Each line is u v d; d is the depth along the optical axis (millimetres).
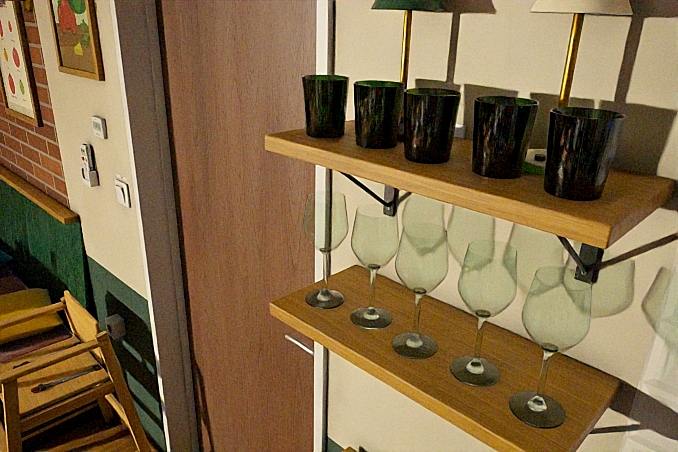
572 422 673
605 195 577
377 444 1193
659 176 658
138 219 1764
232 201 1557
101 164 1903
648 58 634
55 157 2235
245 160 1458
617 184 617
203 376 2011
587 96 694
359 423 1220
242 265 1609
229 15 1346
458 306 931
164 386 2009
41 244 2635
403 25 782
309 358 1485
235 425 1924
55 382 1935
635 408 755
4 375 1711
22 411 1794
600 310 754
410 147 765
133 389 2292
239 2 1305
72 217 2188
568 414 687
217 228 1658
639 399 747
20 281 2829
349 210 1063
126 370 2293
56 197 2363
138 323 2048
